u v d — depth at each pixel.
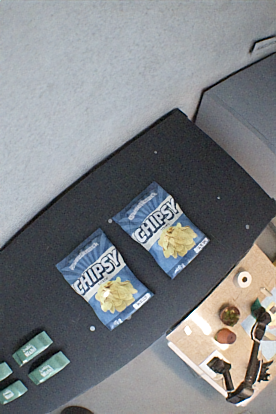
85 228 0.543
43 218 0.551
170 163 0.591
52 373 0.422
